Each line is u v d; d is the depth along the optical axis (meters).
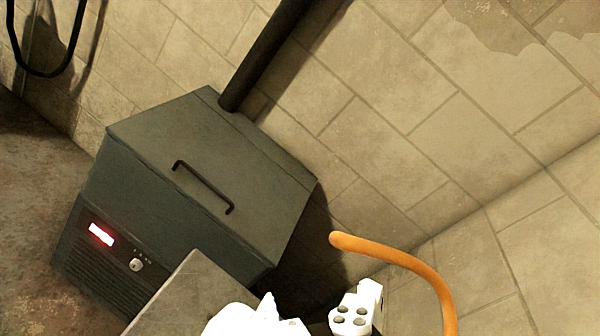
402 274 1.081
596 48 0.745
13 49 1.181
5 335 0.883
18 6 1.174
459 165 0.956
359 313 0.156
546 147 0.866
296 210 0.890
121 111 1.248
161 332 0.321
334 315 0.157
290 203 0.894
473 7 0.779
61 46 1.196
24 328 0.915
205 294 0.376
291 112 1.040
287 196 0.907
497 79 0.831
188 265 0.387
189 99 0.925
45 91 1.321
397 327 0.921
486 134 0.896
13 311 0.925
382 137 0.988
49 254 1.071
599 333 0.526
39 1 1.138
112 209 0.793
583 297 0.583
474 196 0.984
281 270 1.373
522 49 0.787
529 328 0.621
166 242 0.787
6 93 1.359
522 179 0.921
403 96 0.917
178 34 1.037
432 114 0.915
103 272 0.927
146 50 1.098
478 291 0.780
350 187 1.097
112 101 1.240
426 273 0.082
